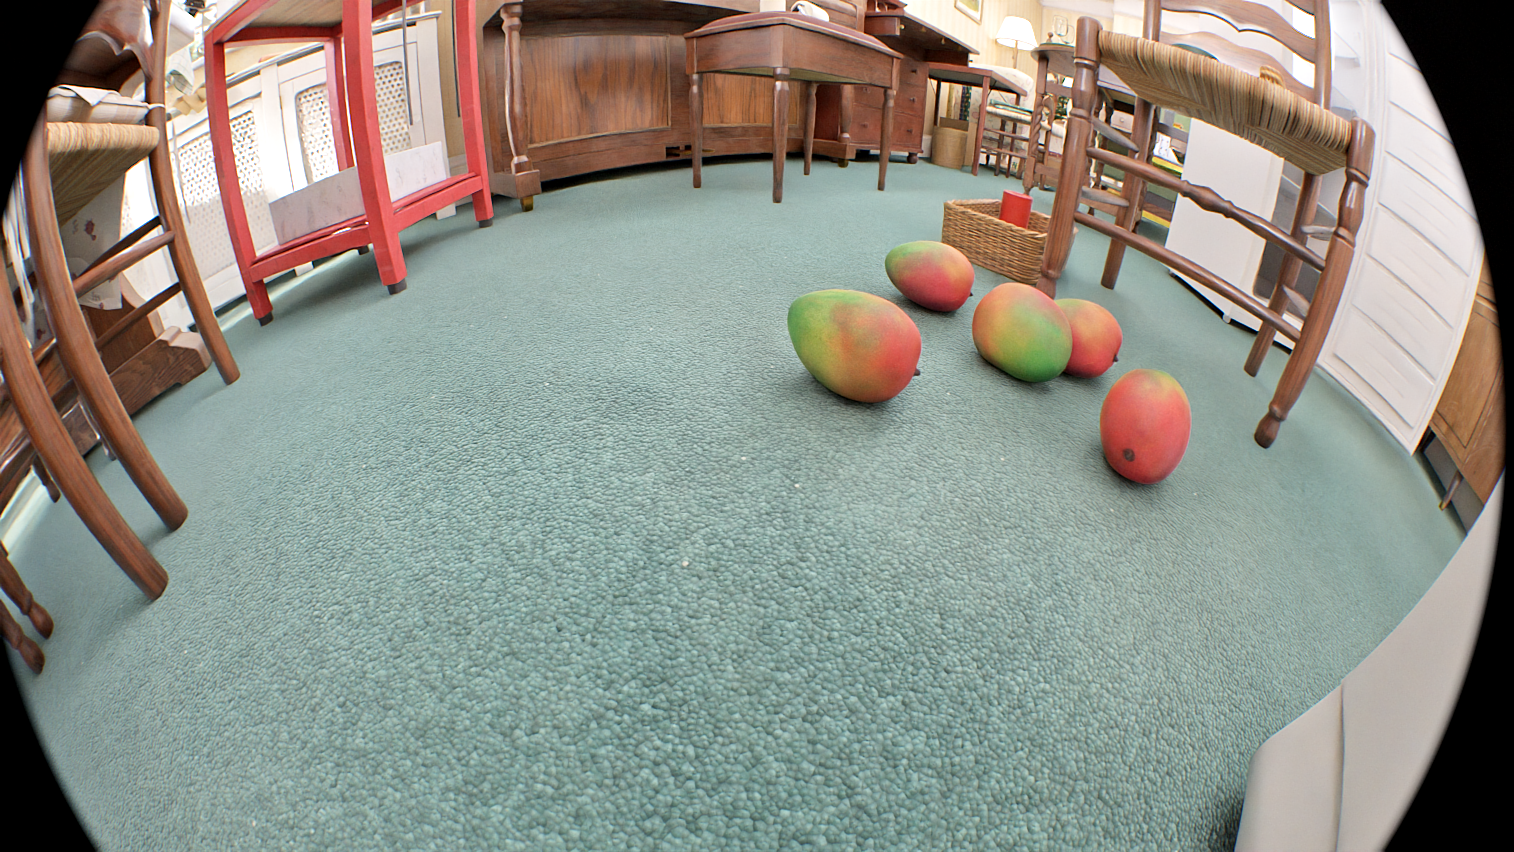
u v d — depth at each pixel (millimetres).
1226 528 267
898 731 191
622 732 191
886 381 354
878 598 255
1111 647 209
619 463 343
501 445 356
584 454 350
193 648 152
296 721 151
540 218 1035
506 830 143
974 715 192
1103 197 579
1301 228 325
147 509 233
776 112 948
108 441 141
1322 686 117
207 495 272
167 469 290
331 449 343
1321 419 428
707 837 152
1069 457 351
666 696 208
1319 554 213
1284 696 132
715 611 249
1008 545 280
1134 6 2305
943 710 197
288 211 579
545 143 1249
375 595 233
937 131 2495
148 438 335
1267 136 283
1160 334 614
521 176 1039
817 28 858
